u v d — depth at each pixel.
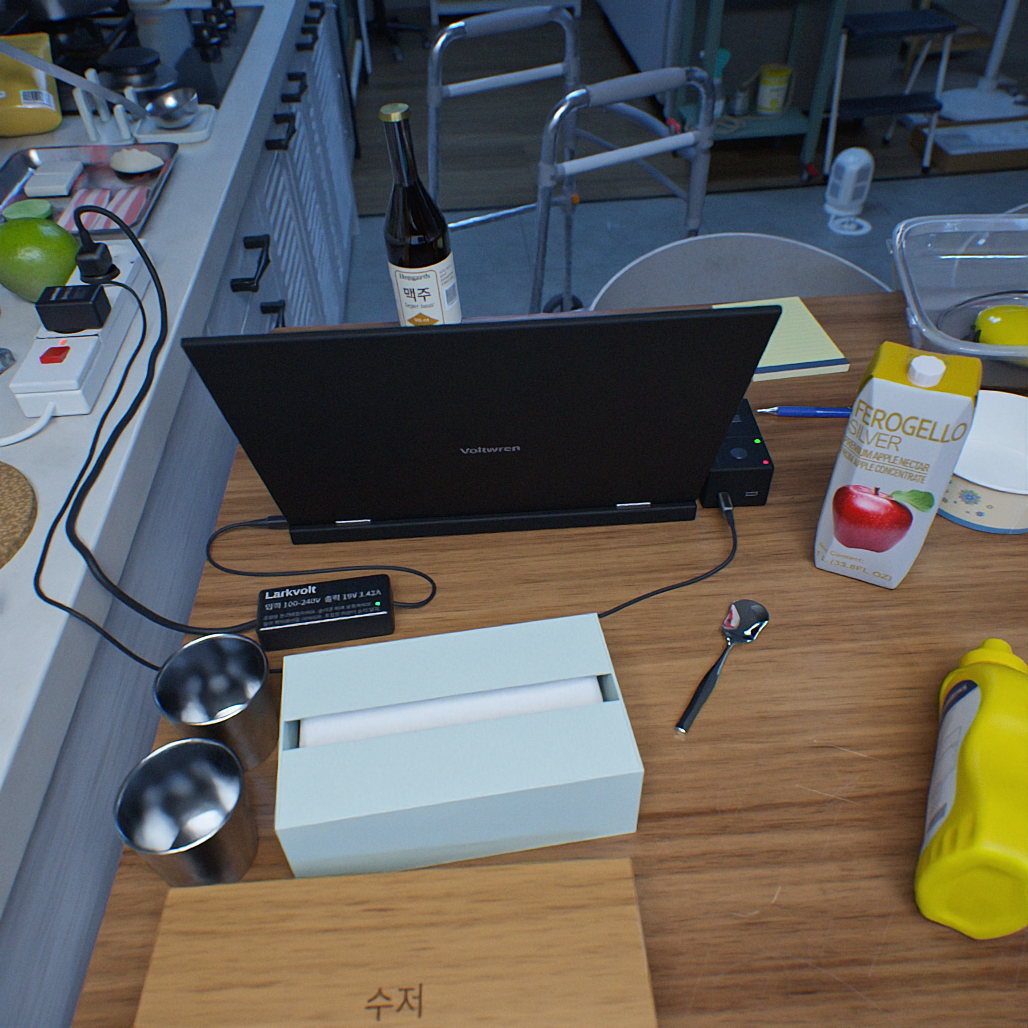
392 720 0.570
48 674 0.572
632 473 0.710
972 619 0.690
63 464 0.724
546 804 0.527
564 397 0.595
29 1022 0.563
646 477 0.718
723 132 2.981
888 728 0.620
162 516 0.855
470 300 2.568
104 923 0.538
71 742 0.639
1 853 0.506
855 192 2.838
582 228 2.894
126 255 0.933
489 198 3.091
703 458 0.693
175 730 0.580
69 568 0.635
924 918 0.526
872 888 0.539
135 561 0.779
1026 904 0.468
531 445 0.655
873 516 0.666
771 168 3.199
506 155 3.377
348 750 0.534
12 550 0.643
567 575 0.737
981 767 0.498
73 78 1.194
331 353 0.531
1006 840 0.459
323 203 2.120
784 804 0.580
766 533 0.767
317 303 1.897
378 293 2.614
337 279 2.256
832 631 0.685
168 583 0.857
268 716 0.595
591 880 0.486
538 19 1.809
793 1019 0.488
